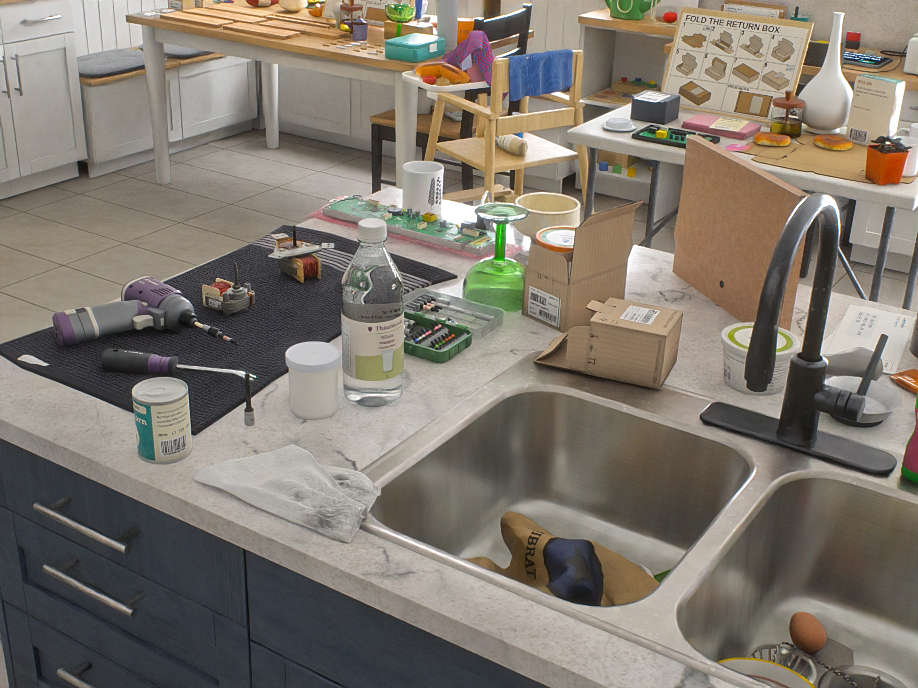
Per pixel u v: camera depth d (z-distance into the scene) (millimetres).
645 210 5306
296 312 1916
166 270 4506
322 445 1546
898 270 4714
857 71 4473
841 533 1539
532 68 3843
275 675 1485
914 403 1702
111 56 5571
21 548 1733
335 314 1914
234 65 6032
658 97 3770
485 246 2163
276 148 6014
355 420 1609
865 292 4512
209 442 1545
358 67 4598
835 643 1525
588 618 1237
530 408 1723
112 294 4285
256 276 2049
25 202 5160
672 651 1193
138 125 5599
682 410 1657
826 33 4961
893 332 1909
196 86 5848
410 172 2323
